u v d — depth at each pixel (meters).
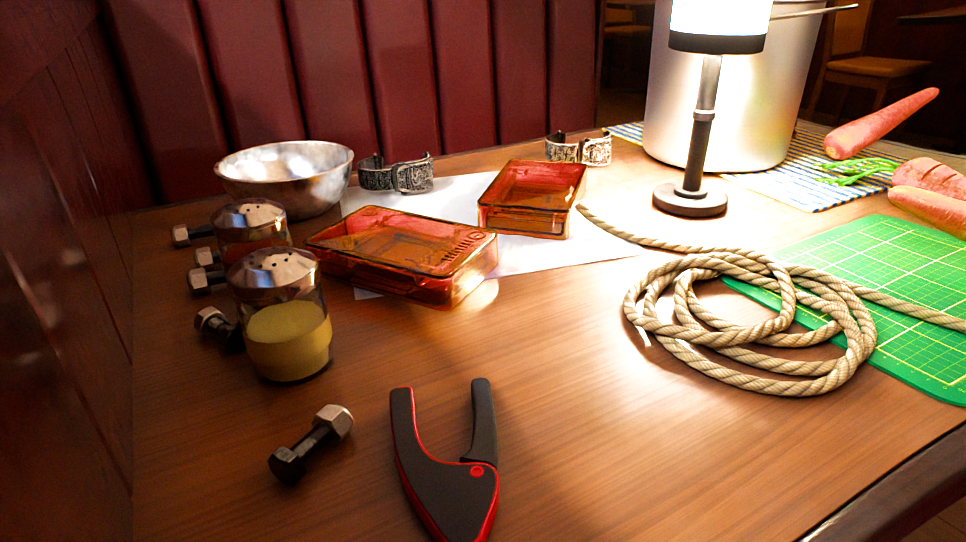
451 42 1.294
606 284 0.525
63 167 0.383
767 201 0.698
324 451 0.350
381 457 0.345
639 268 0.551
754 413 0.372
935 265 0.540
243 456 0.347
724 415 0.371
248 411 0.382
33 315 0.247
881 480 0.322
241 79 1.108
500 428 0.364
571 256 0.575
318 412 0.349
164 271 0.561
